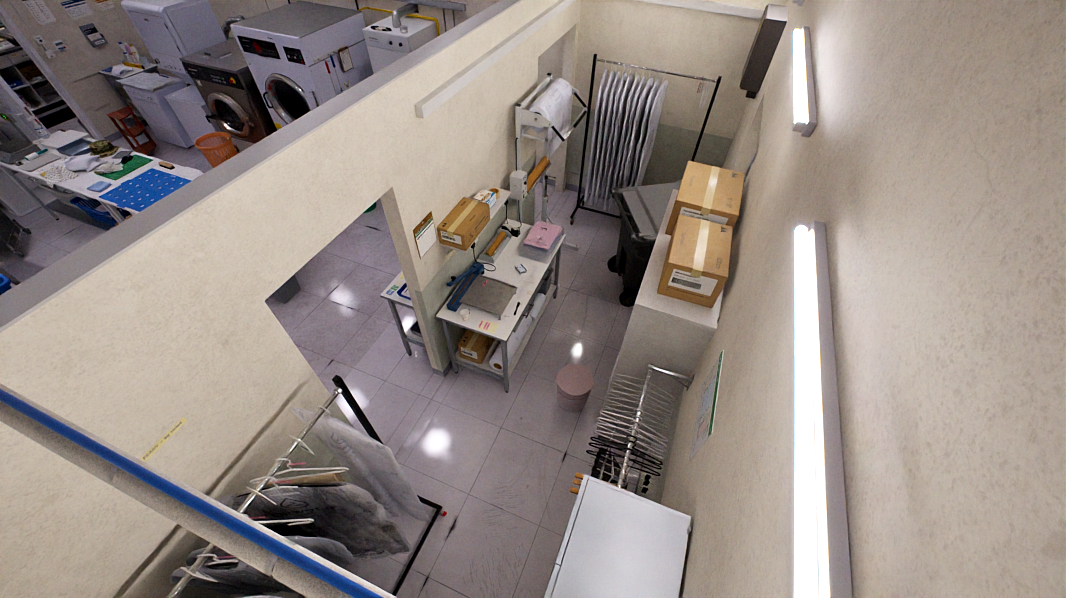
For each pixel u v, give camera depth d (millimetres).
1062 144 489
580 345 4294
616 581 1365
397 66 2260
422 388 3916
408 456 3500
